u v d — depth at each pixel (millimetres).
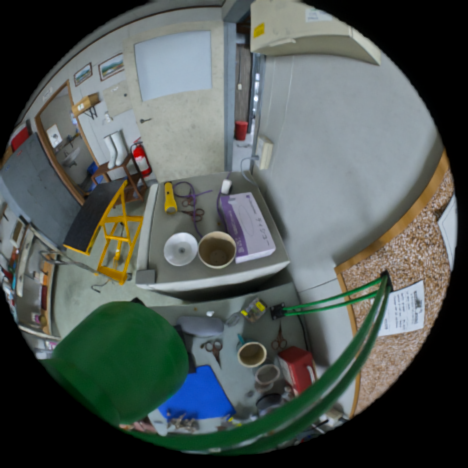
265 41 131
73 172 1654
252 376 271
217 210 512
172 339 111
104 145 1137
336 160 221
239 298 444
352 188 197
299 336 346
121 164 1202
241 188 582
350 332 174
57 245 1021
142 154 1319
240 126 2455
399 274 86
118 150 1164
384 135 88
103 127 955
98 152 1167
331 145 220
